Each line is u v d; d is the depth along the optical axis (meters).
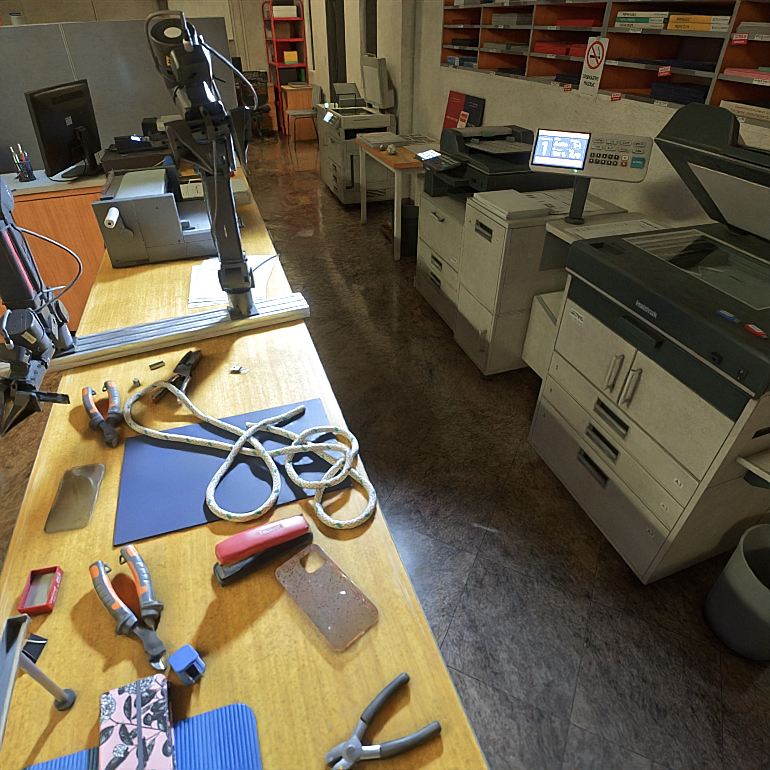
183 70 0.626
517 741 1.253
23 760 0.494
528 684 1.368
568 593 1.593
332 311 3.132
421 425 2.261
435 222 2.730
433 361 2.680
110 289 1.404
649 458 1.414
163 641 0.603
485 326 2.339
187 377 1.022
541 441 1.968
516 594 1.592
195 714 0.537
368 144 3.760
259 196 5.181
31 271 0.929
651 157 2.100
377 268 3.668
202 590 0.661
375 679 0.571
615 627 1.498
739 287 1.352
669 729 1.265
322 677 0.572
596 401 1.593
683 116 1.335
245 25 7.718
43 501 0.780
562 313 1.676
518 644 1.461
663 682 1.363
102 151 3.853
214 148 0.884
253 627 0.620
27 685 0.555
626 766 1.200
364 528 0.745
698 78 2.277
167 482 0.812
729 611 1.391
